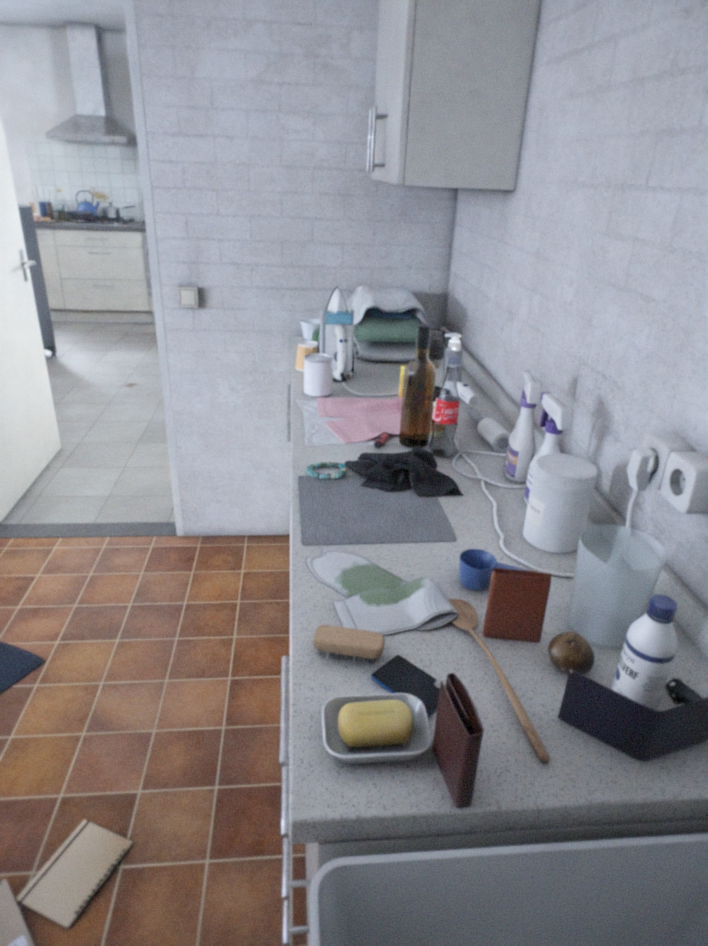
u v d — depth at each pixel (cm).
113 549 268.7
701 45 92.1
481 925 69.6
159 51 201.7
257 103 210.5
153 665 208.6
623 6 113.7
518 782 69.5
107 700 194.4
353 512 121.5
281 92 209.7
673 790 69.4
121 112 598.1
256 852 153.6
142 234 590.5
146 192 219.1
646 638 74.8
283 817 92.2
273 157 218.0
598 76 123.1
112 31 570.1
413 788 68.3
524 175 162.5
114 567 257.1
